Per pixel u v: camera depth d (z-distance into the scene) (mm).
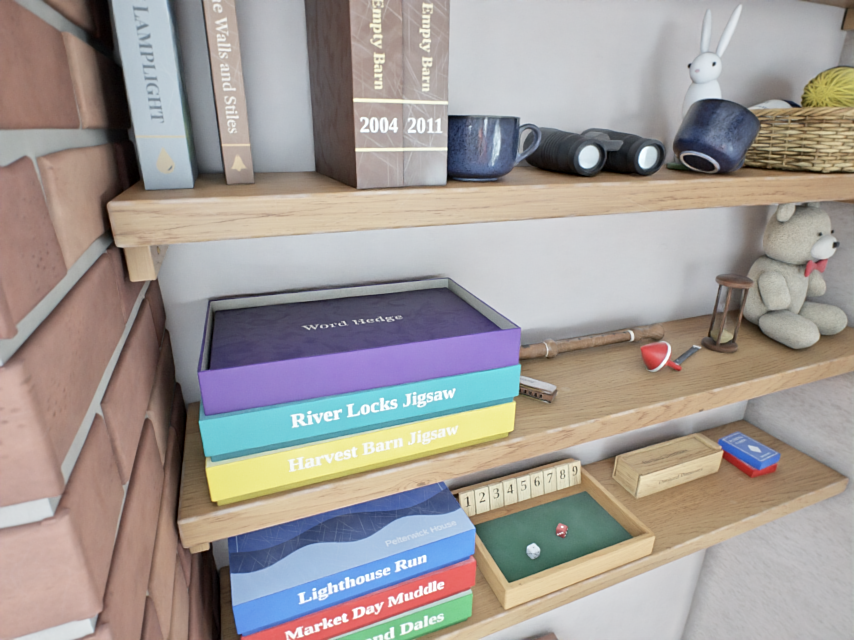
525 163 747
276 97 592
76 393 263
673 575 1332
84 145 361
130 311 423
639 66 764
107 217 387
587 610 1229
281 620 573
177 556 485
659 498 936
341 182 496
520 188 487
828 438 1024
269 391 473
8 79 229
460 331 571
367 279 715
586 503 911
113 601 272
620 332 856
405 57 424
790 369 782
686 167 700
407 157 454
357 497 539
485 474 936
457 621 694
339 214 428
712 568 1339
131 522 330
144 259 410
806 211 836
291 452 495
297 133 615
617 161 617
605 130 664
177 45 474
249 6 552
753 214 973
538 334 869
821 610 1079
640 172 591
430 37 426
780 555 1153
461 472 584
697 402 712
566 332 892
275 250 652
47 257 243
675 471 952
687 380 745
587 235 836
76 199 307
